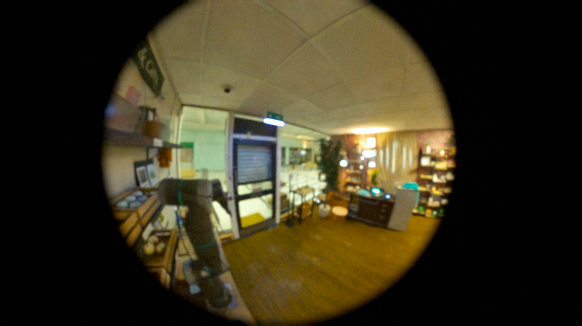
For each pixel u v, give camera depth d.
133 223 0.108
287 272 0.944
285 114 1.868
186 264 0.193
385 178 2.254
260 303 0.467
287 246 1.488
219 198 0.579
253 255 1.246
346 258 1.016
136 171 0.303
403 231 1.005
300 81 0.888
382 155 2.386
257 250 1.368
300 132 10.499
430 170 1.130
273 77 0.843
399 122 1.399
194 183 0.257
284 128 8.884
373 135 2.631
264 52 0.546
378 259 0.754
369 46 0.337
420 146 1.413
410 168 1.638
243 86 0.970
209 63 0.568
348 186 3.115
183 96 0.941
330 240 1.519
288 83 0.935
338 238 1.527
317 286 0.665
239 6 0.205
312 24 0.312
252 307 0.405
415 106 0.704
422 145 1.361
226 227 1.882
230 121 1.584
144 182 0.359
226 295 0.225
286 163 13.202
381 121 1.601
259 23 0.321
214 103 1.293
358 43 0.350
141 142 0.163
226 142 1.582
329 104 1.327
